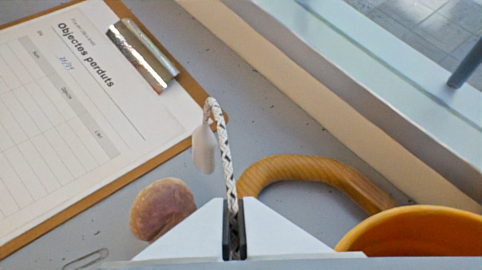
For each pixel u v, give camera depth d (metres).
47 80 0.417
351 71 0.356
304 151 0.405
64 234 0.341
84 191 0.357
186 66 0.450
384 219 0.230
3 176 0.359
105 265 0.109
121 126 0.395
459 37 2.036
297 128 0.419
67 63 0.431
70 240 0.339
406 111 0.337
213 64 0.456
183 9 0.498
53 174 0.363
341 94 0.373
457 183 0.334
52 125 0.389
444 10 2.135
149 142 0.389
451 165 0.328
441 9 2.137
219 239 0.126
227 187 0.148
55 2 0.483
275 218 0.139
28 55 0.431
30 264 0.327
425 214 0.236
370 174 0.397
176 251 0.120
